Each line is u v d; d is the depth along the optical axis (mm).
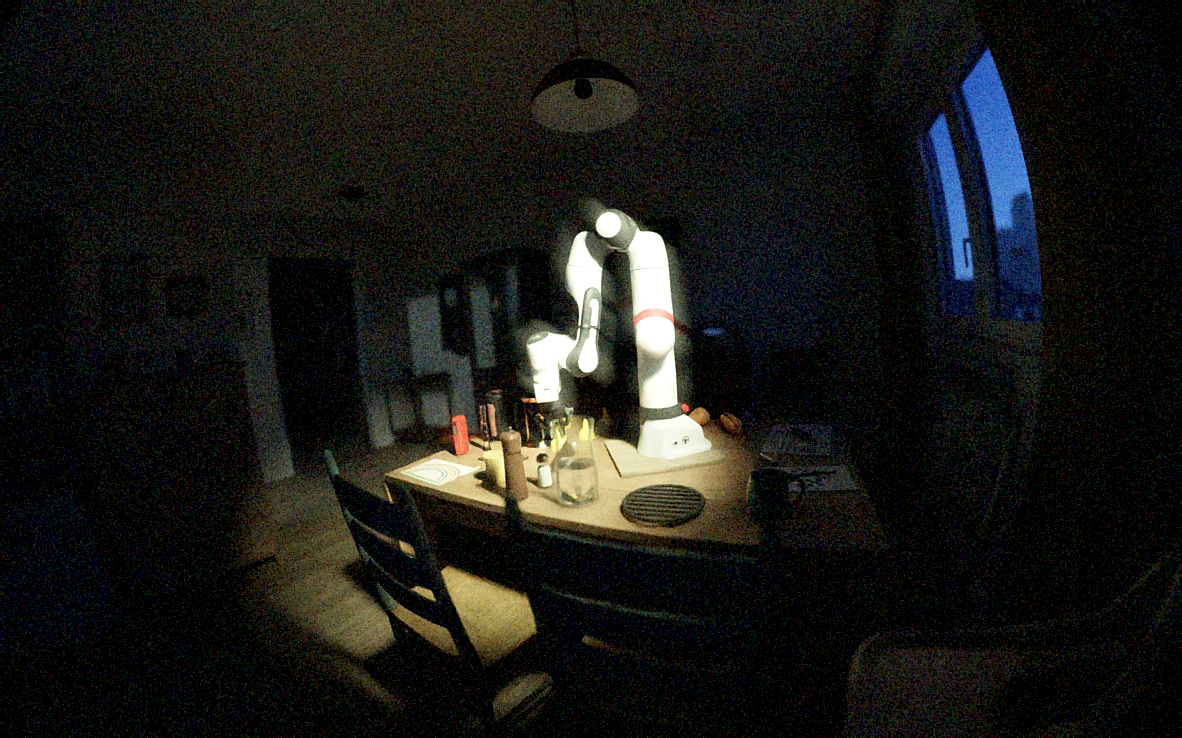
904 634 309
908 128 1553
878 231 1915
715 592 417
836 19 1181
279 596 1405
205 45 880
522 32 1423
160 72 866
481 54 1549
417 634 791
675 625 453
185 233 1533
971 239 1084
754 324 2647
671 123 2447
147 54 730
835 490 733
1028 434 740
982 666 213
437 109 1995
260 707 762
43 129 609
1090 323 364
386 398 4114
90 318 1067
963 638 261
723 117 2331
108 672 562
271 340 3017
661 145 2788
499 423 1416
